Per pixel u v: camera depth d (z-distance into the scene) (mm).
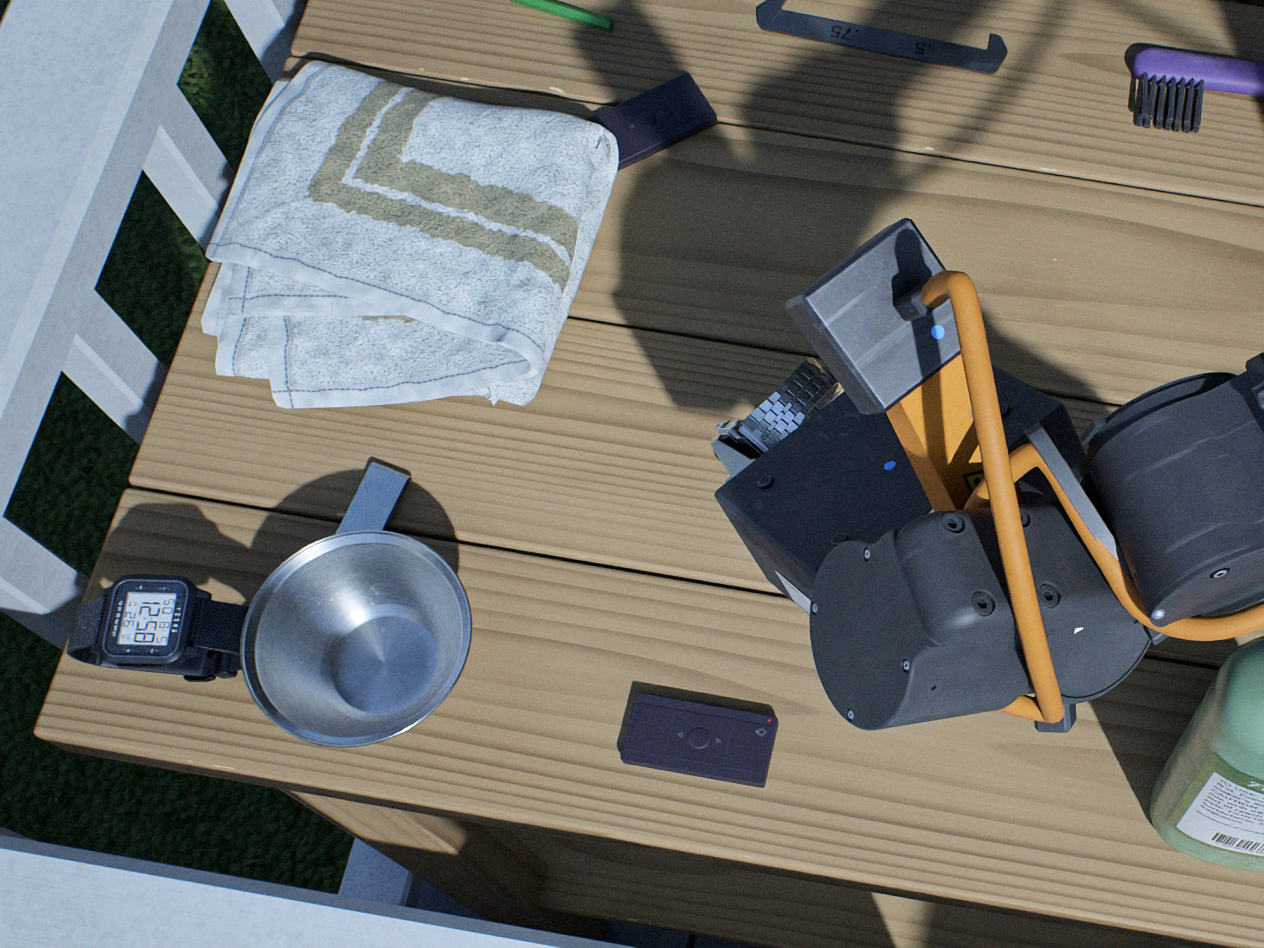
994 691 504
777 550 588
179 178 936
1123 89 884
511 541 789
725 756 747
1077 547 497
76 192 794
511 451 805
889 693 489
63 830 1592
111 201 816
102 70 818
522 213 811
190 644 722
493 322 792
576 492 798
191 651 716
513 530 791
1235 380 466
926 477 530
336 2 895
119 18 828
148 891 679
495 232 812
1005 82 885
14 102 810
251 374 811
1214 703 581
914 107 878
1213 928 731
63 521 1702
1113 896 735
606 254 844
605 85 879
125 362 895
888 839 742
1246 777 601
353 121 833
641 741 748
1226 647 777
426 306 802
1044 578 485
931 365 491
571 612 777
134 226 1824
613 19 894
